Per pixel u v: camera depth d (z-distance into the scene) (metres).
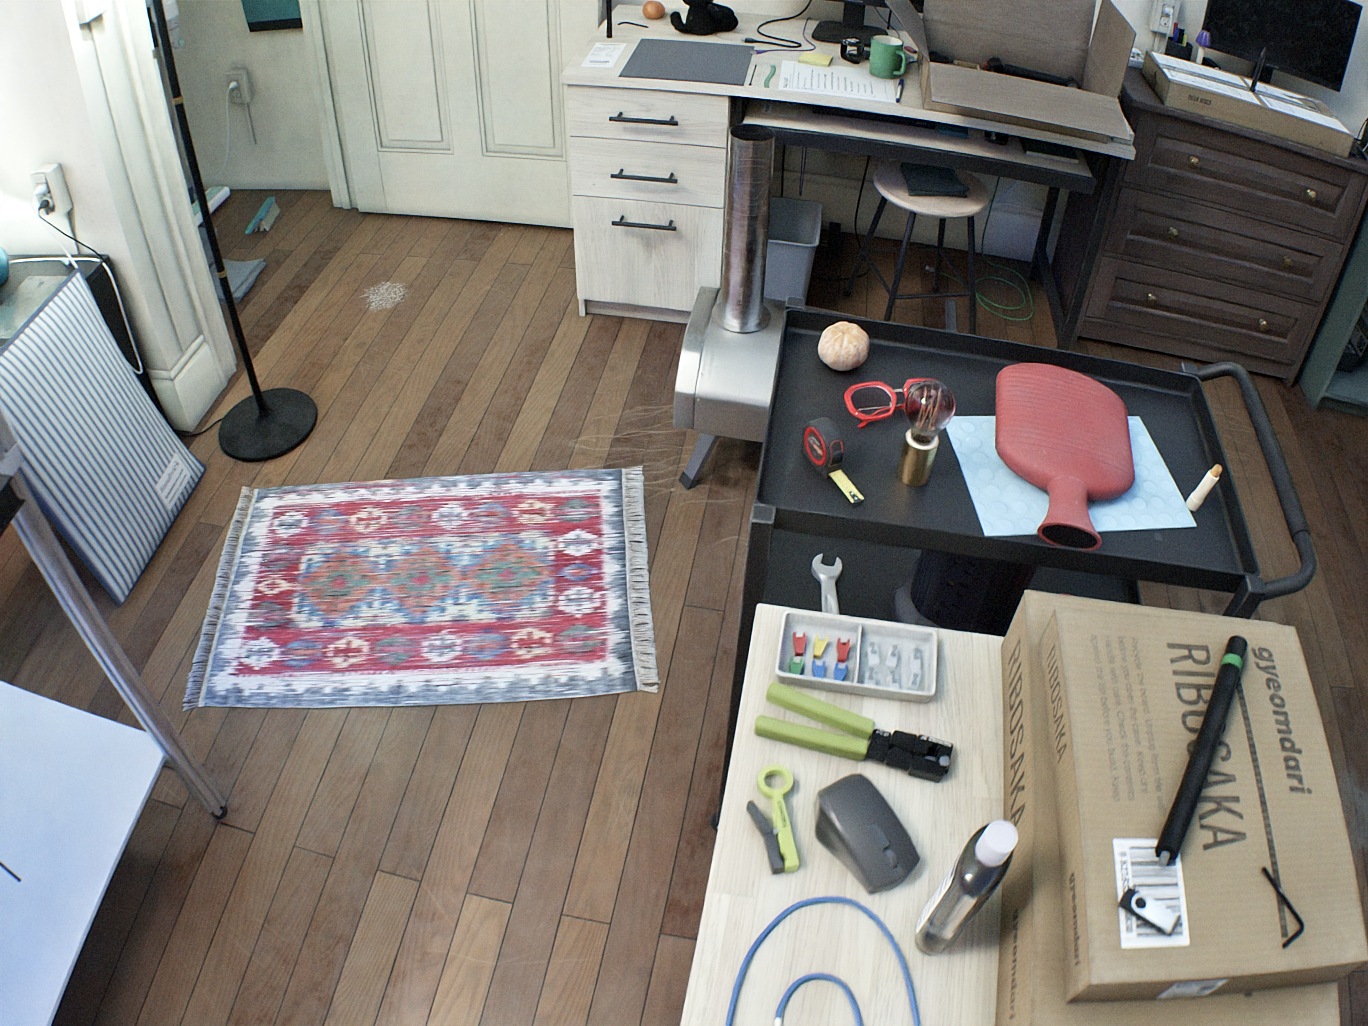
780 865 0.849
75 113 1.761
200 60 3.012
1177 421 1.236
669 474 2.292
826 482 1.145
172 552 2.109
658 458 2.330
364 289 2.859
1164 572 1.020
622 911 1.557
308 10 2.705
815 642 1.029
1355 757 1.686
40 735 1.488
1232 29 2.167
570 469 2.303
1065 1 2.109
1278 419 2.479
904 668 1.015
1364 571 2.061
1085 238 2.583
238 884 1.554
